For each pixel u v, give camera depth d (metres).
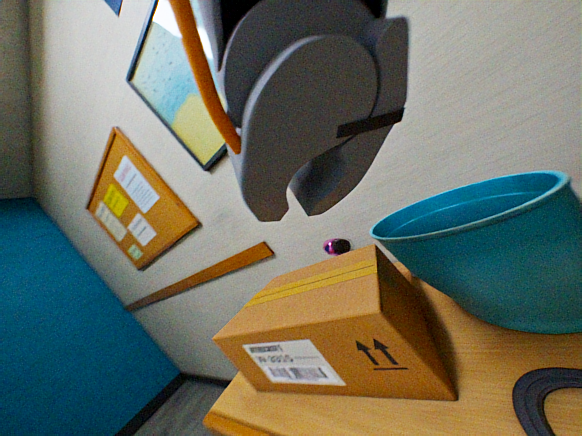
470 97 0.291
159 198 0.741
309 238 0.515
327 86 0.059
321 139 0.076
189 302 0.987
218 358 1.086
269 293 0.331
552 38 0.242
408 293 0.262
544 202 0.125
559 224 0.128
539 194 0.188
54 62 0.741
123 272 1.264
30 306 1.222
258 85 0.058
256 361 0.236
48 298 1.290
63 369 1.163
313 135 0.074
